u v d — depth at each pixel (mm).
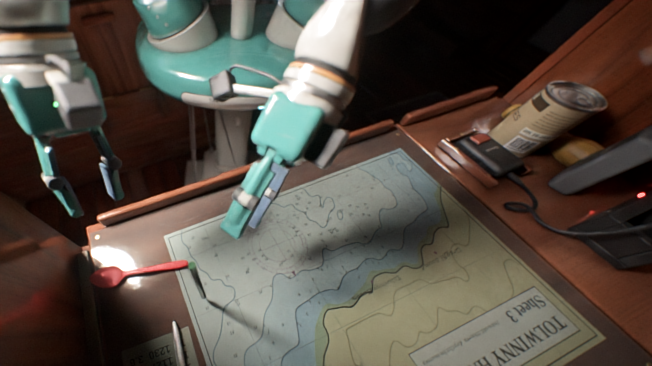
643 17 394
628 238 356
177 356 327
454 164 485
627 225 355
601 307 352
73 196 271
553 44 1778
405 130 534
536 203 428
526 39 1881
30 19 176
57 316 306
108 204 1480
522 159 486
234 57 530
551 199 440
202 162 1415
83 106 157
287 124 210
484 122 539
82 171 1471
